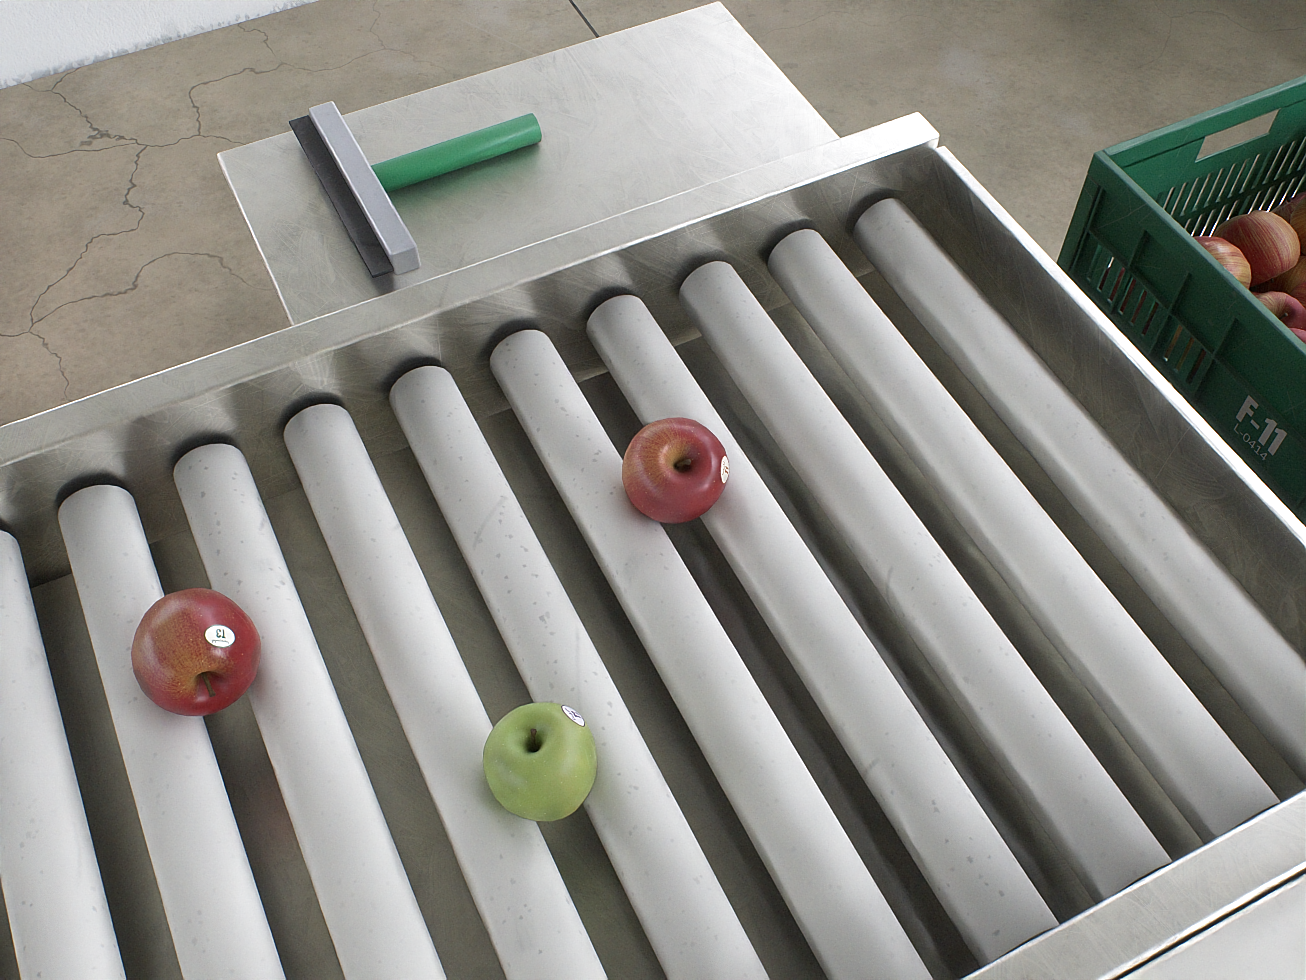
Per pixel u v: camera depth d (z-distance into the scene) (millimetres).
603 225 1141
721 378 1233
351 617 1083
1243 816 879
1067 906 941
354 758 920
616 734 914
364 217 1139
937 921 935
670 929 839
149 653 883
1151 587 1013
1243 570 1038
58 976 818
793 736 1019
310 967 918
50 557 1092
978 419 1203
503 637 989
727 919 845
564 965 822
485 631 1075
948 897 865
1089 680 965
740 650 1064
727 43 1308
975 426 1086
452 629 1076
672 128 1232
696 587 999
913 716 927
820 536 1128
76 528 1021
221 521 1020
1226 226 1461
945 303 1161
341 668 1055
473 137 1184
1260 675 946
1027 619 1080
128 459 1048
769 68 1284
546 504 1149
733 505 1030
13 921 849
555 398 1091
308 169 1200
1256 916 797
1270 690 940
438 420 1078
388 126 1235
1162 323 1302
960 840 868
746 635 1072
